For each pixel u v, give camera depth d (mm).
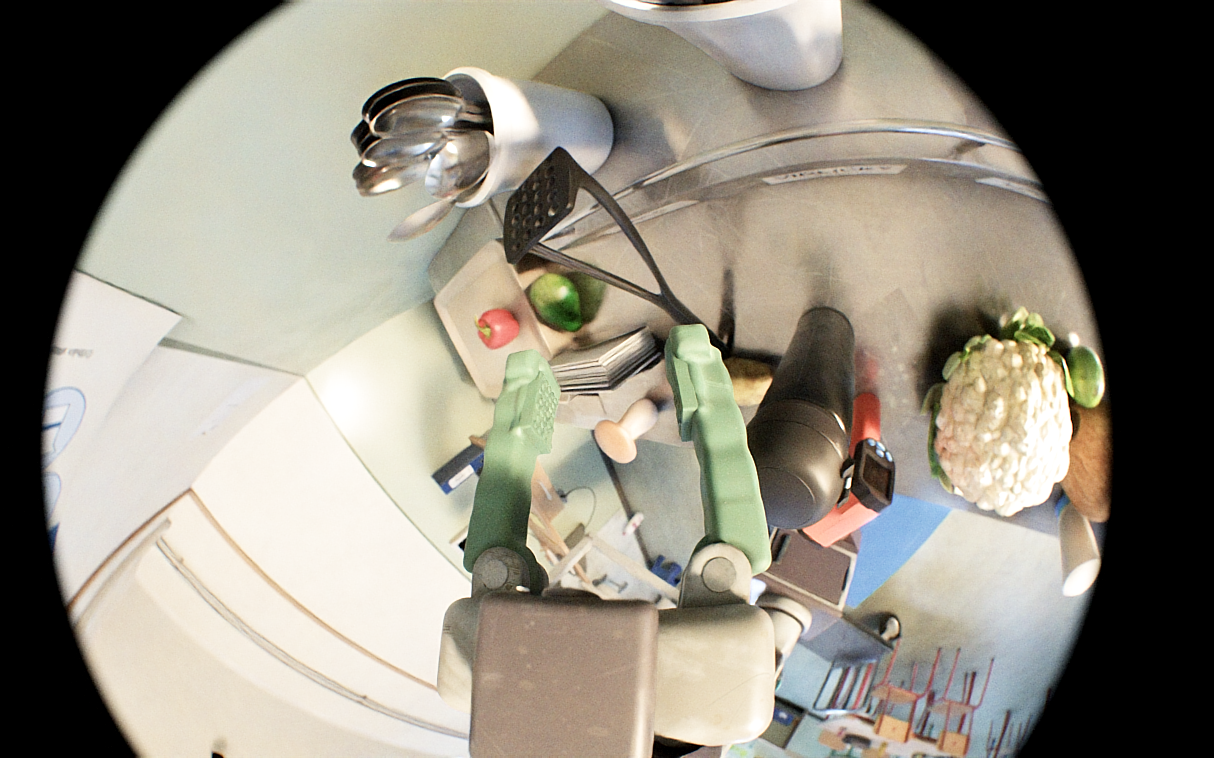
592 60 108
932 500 196
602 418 626
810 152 88
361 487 1268
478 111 102
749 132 104
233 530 798
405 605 1489
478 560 87
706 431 92
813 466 105
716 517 78
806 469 106
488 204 244
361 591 1302
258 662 813
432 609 1612
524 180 167
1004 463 65
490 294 552
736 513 76
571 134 140
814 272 200
